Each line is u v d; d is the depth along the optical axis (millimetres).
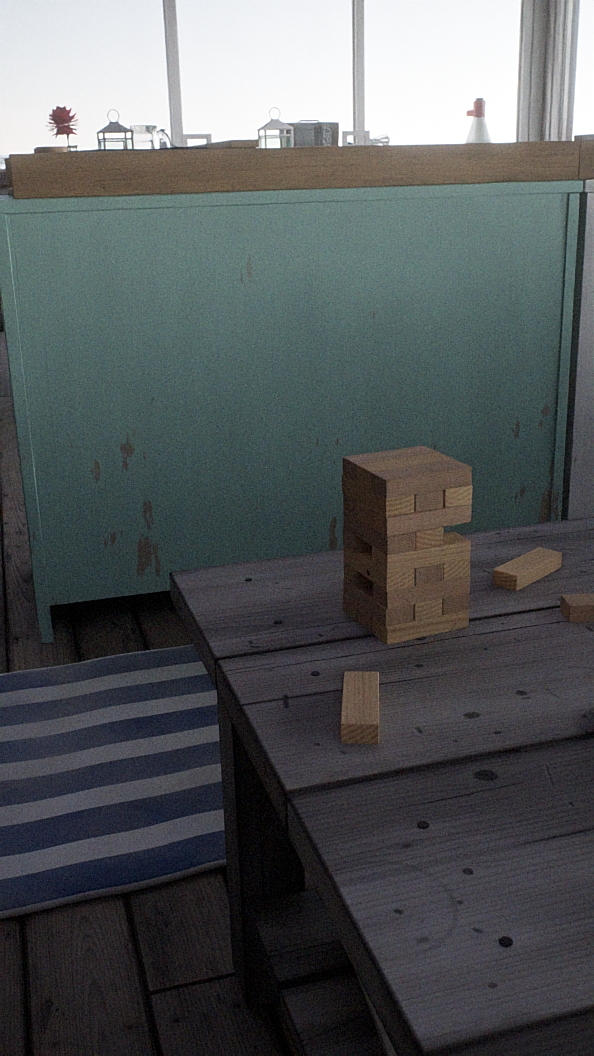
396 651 809
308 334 1846
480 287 1906
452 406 1964
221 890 1227
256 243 1773
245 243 1768
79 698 1671
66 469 1803
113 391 1784
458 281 1891
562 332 1976
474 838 584
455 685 754
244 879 1001
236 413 1855
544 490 2074
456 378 1949
